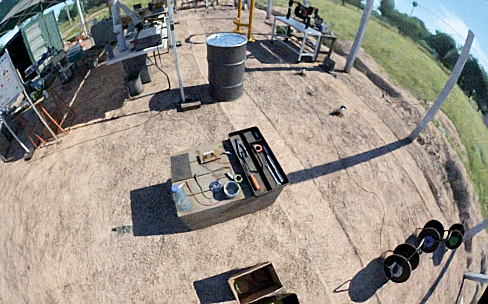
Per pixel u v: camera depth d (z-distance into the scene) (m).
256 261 1.129
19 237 0.708
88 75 2.804
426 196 1.364
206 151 1.170
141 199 1.375
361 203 1.404
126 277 0.939
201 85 2.416
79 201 1.258
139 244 1.132
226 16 5.277
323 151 1.783
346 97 2.473
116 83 2.505
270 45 3.524
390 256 0.882
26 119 1.985
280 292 0.971
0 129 1.263
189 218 0.965
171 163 1.094
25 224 0.860
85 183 1.389
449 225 0.997
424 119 1.618
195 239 1.214
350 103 2.382
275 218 1.345
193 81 2.479
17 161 1.345
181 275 1.027
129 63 2.094
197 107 2.098
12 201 0.932
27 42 2.337
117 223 1.209
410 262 0.737
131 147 1.711
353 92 2.602
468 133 2.271
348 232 1.238
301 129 1.966
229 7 6.631
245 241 1.226
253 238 1.242
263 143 1.224
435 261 0.780
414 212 1.263
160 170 1.569
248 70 2.727
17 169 1.262
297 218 1.343
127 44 1.800
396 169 1.645
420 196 1.378
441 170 1.531
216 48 1.665
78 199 1.268
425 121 1.604
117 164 1.569
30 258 0.644
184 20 4.974
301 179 1.572
